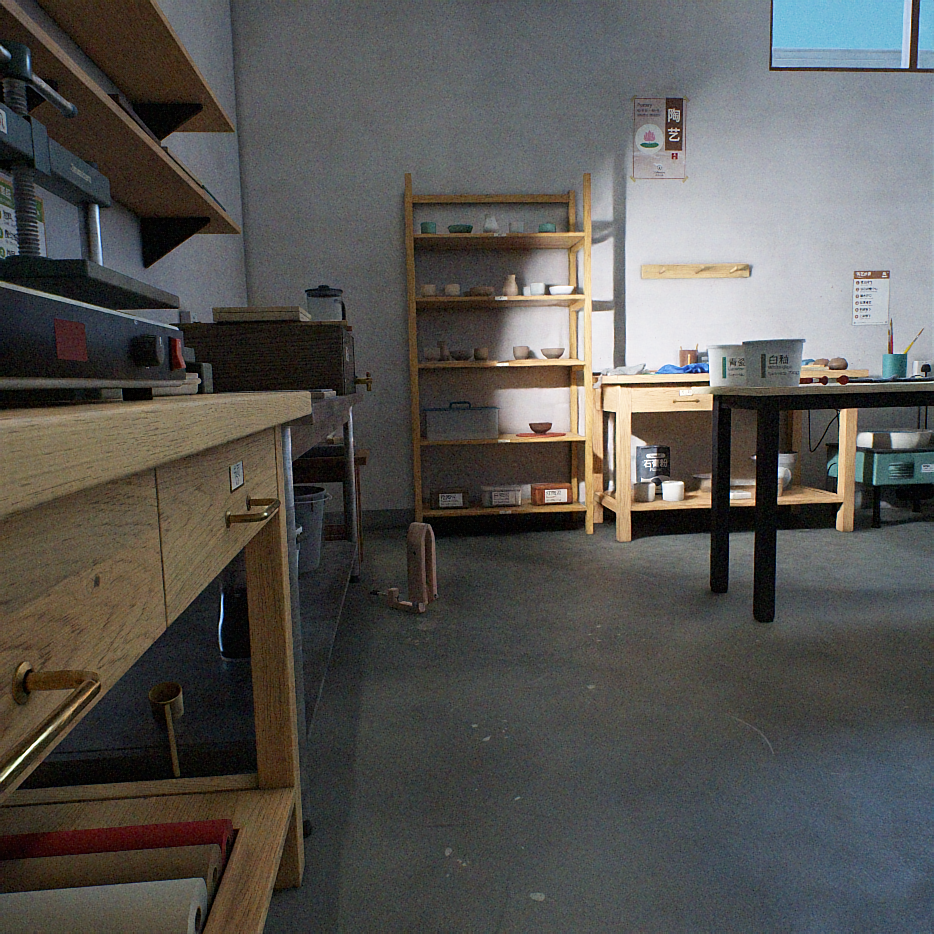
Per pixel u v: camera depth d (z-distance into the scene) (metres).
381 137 3.876
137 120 1.536
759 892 1.151
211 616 2.052
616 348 4.114
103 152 1.647
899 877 1.177
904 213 4.175
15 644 0.352
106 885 0.821
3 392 0.693
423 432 4.070
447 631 2.396
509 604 2.668
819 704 1.799
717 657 2.116
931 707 1.768
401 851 1.275
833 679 1.944
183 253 2.741
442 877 1.205
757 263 4.131
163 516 0.578
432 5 3.825
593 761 1.558
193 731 1.366
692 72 3.981
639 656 2.139
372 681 2.008
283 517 1.149
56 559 0.397
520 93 3.914
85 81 1.280
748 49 3.994
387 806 1.412
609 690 1.911
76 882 0.847
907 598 2.619
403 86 3.857
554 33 3.895
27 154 0.839
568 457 4.159
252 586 1.128
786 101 4.044
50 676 0.355
